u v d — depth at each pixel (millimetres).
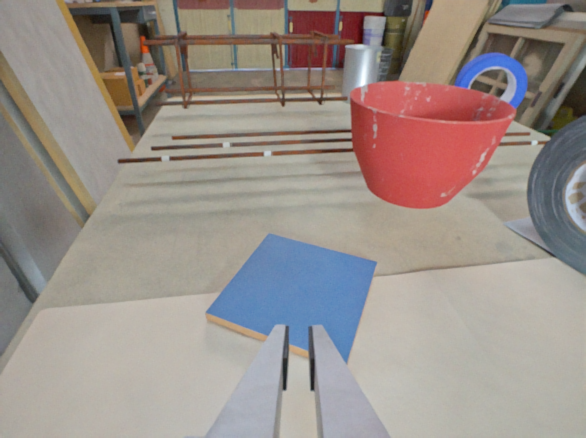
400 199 275
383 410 178
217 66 4750
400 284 258
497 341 215
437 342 214
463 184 258
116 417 172
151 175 412
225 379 191
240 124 583
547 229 289
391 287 255
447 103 312
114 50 3112
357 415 99
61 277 260
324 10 4556
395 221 334
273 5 4432
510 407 179
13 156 972
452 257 288
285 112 649
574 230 268
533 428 169
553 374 195
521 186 403
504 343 214
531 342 214
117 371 194
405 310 237
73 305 236
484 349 209
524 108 2562
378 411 177
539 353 207
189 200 363
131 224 323
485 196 380
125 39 3440
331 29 4703
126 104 2330
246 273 253
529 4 2545
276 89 684
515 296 248
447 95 310
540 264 279
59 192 917
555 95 2076
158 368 196
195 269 271
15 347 206
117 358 201
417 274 267
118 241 300
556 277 265
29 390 183
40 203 1087
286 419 173
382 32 4418
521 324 226
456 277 265
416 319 230
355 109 258
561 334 219
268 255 271
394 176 255
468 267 275
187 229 317
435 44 3062
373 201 366
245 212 344
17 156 990
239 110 656
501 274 268
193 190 381
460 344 213
